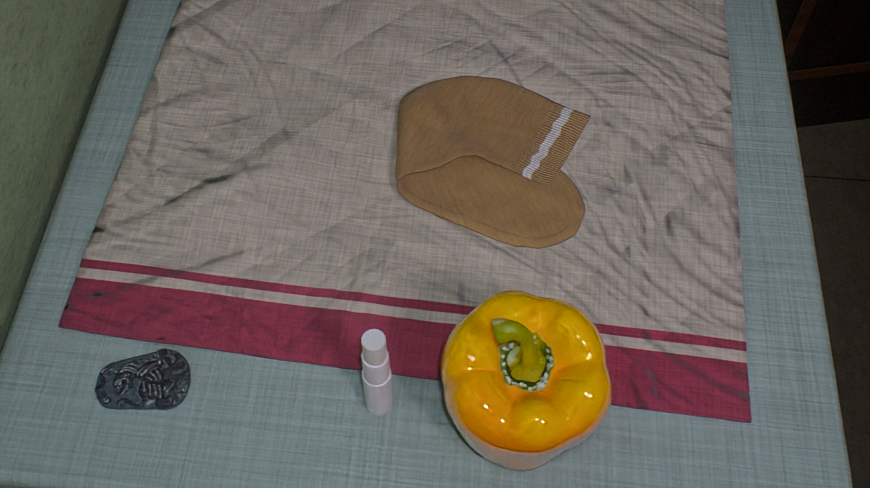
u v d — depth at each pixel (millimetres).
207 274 630
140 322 613
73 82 735
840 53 1586
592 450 558
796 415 564
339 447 565
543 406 479
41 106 684
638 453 556
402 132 673
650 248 628
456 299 612
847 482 542
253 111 707
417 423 571
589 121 688
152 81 727
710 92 698
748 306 605
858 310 1542
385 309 610
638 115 687
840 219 1637
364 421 573
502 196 653
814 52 1576
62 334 614
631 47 725
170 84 724
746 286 613
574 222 640
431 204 652
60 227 660
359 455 562
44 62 683
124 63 742
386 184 666
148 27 763
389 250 636
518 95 702
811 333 593
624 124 684
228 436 571
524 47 731
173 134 697
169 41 749
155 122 704
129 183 674
